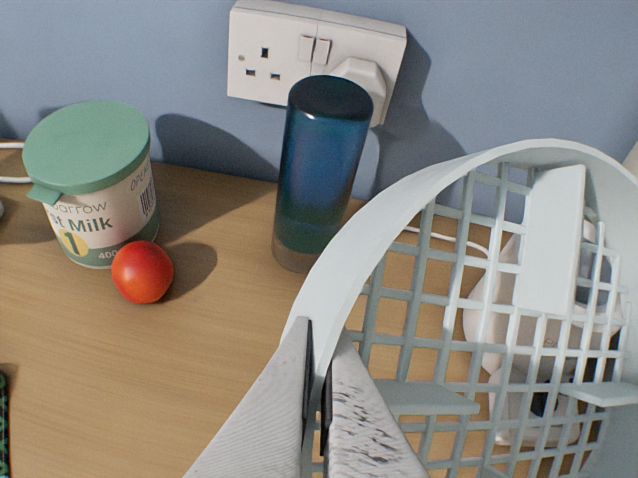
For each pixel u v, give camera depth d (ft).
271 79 1.309
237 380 1.254
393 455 0.341
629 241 0.675
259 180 1.755
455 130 1.484
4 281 1.320
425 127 1.494
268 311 1.407
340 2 1.208
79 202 1.161
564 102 1.324
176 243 1.517
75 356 1.216
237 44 1.232
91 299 1.339
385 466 0.331
